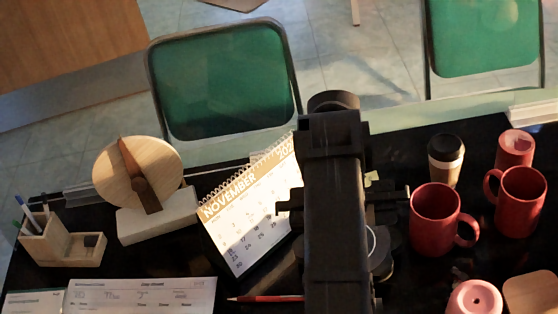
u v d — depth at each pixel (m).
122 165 0.916
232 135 2.357
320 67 2.615
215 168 1.102
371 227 0.866
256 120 1.508
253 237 0.883
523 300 0.743
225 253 0.854
